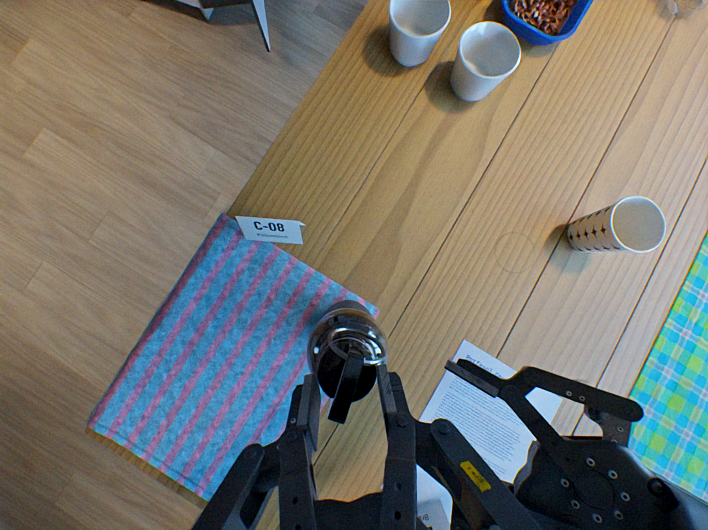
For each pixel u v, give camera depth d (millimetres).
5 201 1336
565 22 428
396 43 385
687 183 418
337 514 100
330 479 372
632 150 421
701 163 422
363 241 399
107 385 1277
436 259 400
